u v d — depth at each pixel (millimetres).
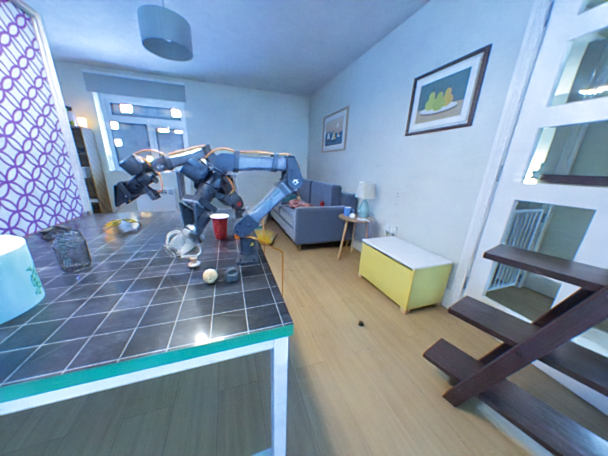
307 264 2291
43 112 1070
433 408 942
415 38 1762
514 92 1174
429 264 1490
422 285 1515
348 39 2139
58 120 1164
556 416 823
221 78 3211
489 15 1275
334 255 2547
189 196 660
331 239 2642
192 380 1032
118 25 2028
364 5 1686
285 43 2242
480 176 1374
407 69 1857
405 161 1941
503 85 1233
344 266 2271
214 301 529
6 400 324
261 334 441
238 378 1048
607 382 635
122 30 2104
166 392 975
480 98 1346
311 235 2533
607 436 860
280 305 521
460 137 1475
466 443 825
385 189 2210
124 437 812
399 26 1909
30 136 990
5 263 439
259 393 982
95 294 542
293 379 1052
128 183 895
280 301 537
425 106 1703
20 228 914
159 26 1556
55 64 2804
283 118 3903
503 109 1225
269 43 2251
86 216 1287
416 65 1769
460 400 924
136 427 843
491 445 821
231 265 720
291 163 731
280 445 587
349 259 2448
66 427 836
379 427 867
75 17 1933
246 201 4131
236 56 2543
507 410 838
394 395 992
